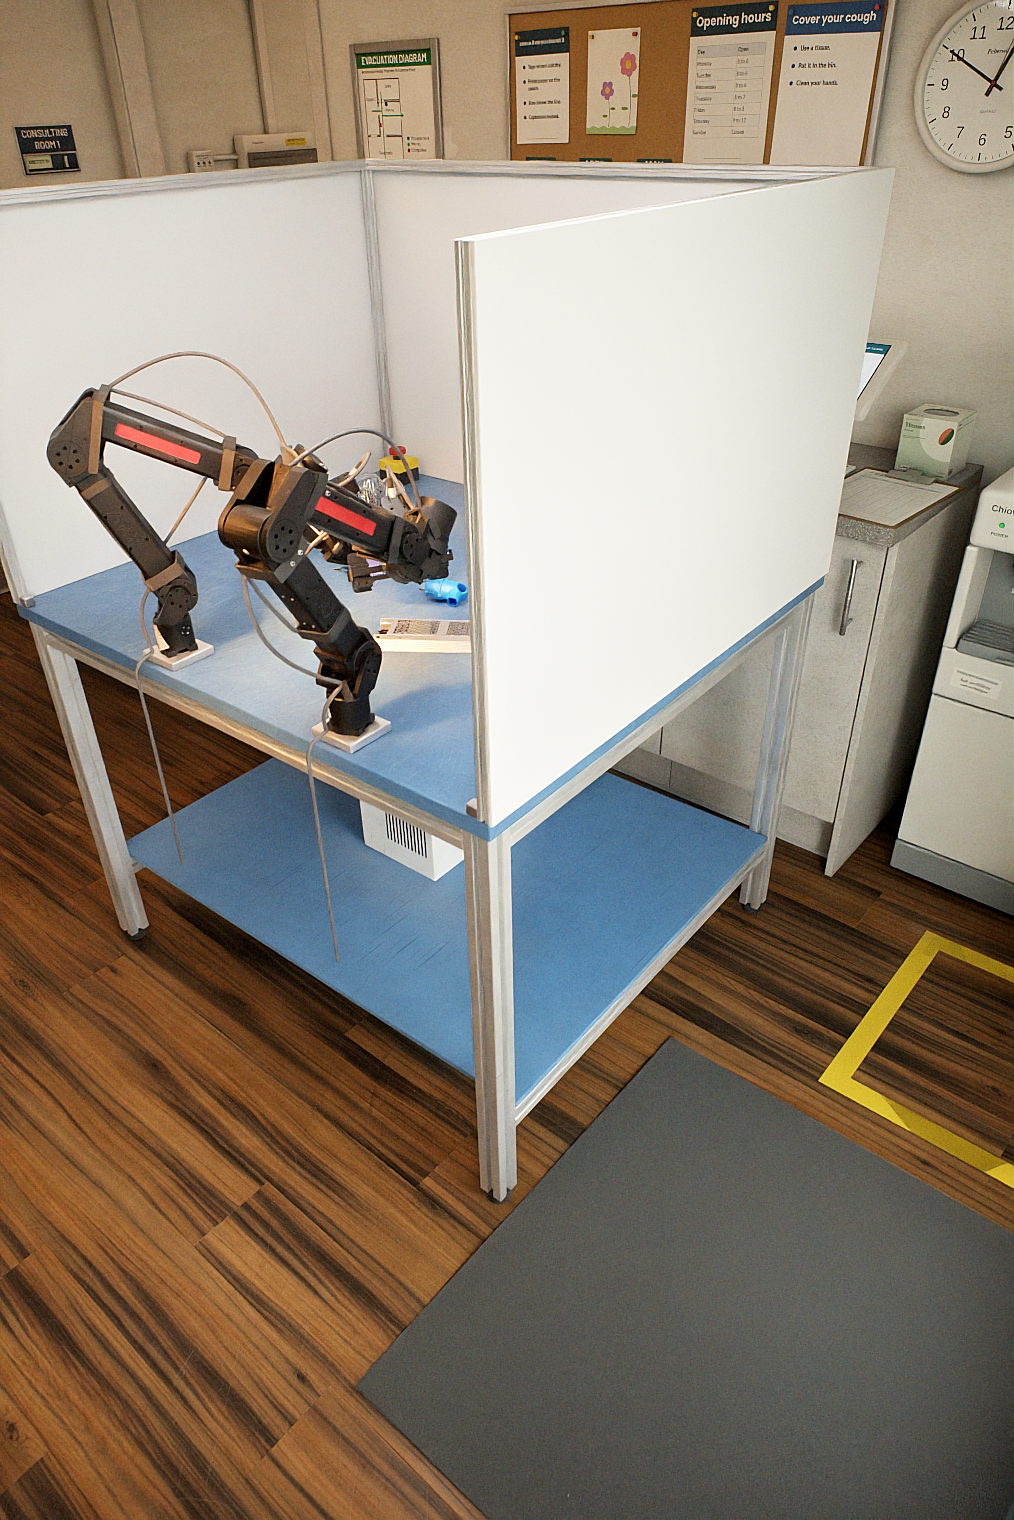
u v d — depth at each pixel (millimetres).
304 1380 1551
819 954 2280
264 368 2191
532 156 2681
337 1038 2113
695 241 1219
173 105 3871
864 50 2088
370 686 1444
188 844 2291
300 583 1286
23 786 2926
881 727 2383
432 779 1398
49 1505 1421
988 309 2157
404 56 2814
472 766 1422
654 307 1198
